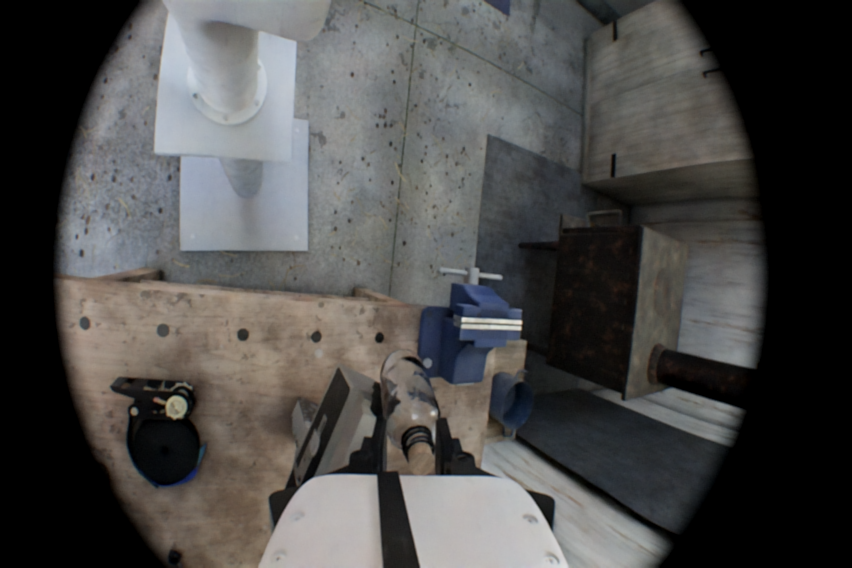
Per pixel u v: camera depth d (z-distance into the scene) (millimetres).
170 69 441
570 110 2102
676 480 1083
